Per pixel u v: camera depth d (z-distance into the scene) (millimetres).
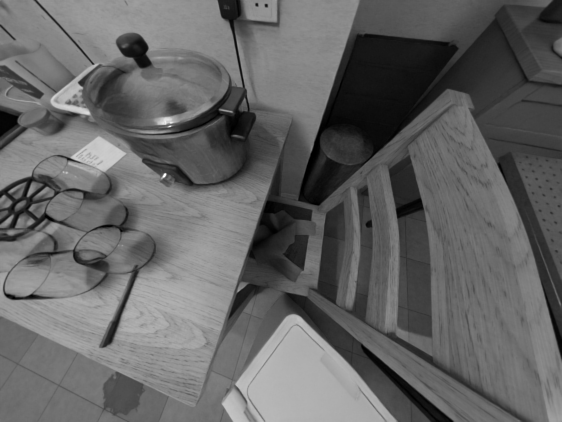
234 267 320
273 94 468
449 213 193
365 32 644
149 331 283
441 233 198
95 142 460
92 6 395
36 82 415
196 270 320
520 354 114
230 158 332
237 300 588
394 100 734
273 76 423
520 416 106
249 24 341
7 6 457
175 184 399
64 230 360
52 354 873
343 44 327
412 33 611
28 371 847
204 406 778
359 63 663
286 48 360
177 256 331
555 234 335
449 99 207
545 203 362
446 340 160
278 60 386
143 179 408
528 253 133
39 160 441
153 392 802
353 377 389
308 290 560
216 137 269
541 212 354
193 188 394
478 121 502
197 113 231
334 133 718
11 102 544
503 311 128
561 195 368
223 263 324
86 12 411
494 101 461
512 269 131
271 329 508
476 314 144
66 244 347
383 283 254
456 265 172
